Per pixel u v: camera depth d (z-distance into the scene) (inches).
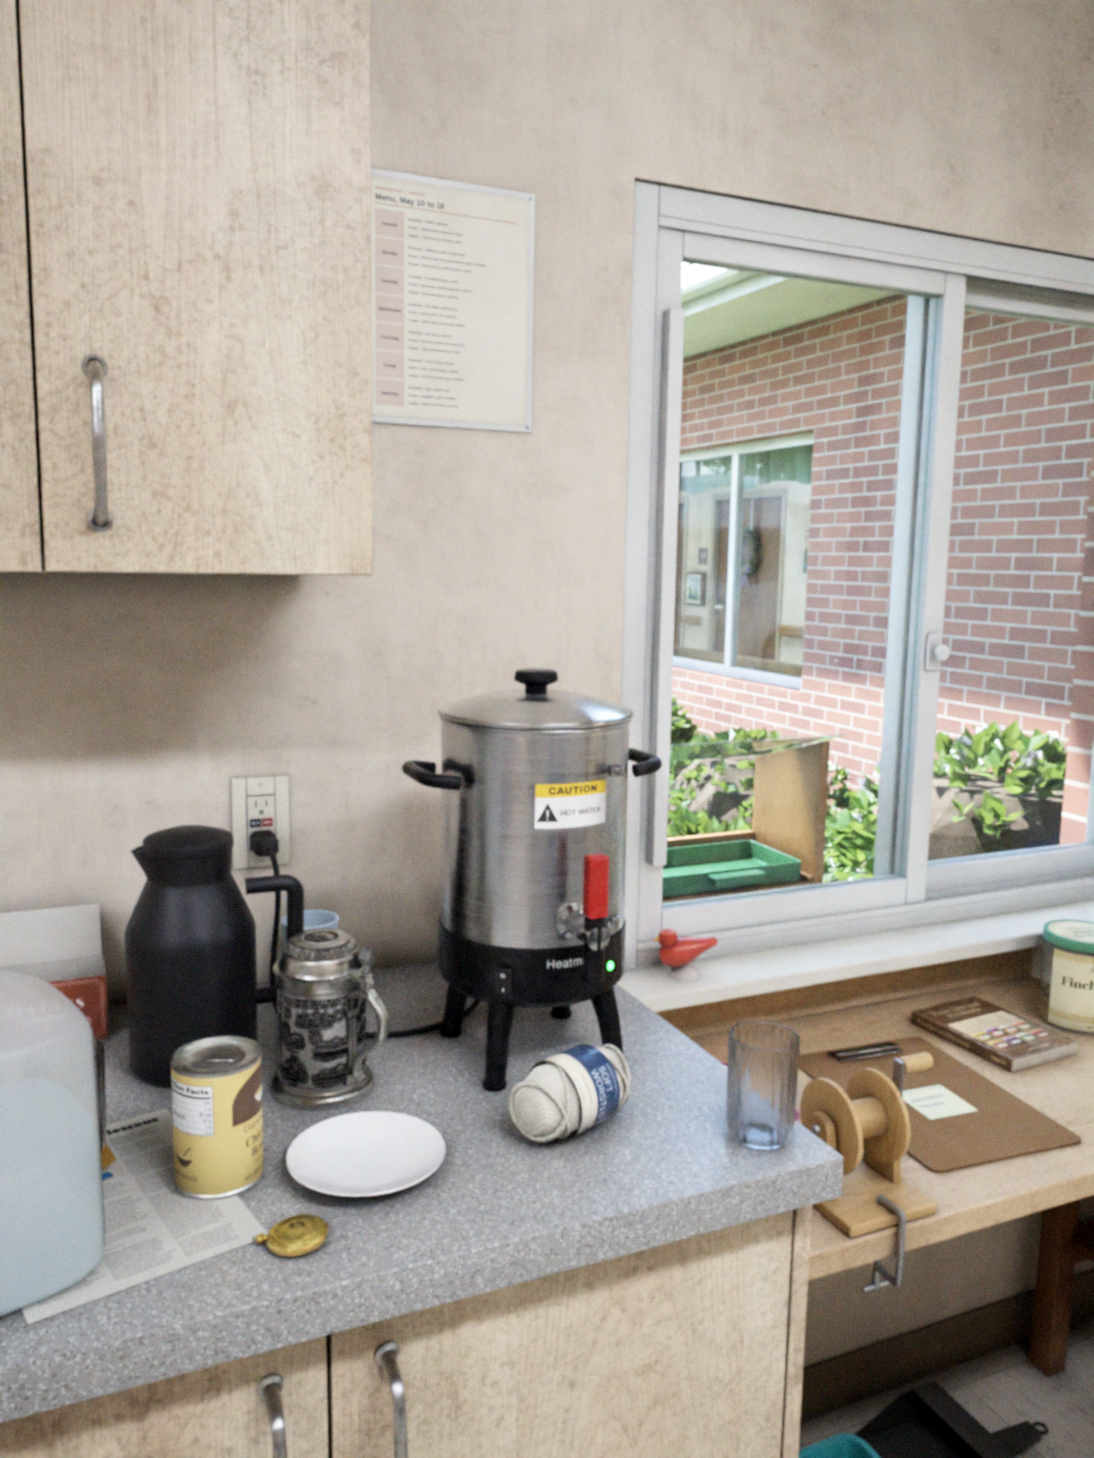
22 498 36.78
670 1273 39.56
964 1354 80.00
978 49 65.26
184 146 37.32
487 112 53.99
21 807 49.71
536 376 56.85
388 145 52.30
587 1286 38.17
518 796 42.95
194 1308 31.44
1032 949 76.28
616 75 56.41
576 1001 44.77
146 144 36.85
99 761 50.79
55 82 35.55
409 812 57.26
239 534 39.75
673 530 60.87
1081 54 68.44
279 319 39.31
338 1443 35.07
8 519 36.69
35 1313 31.07
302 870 55.36
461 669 57.35
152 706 51.40
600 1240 36.21
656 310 59.61
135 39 36.30
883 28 62.43
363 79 39.37
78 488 37.42
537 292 56.27
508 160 54.74
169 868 43.75
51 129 35.68
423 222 53.29
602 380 58.37
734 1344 41.24
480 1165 39.09
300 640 53.77
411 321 53.69
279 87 38.28
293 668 53.82
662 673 61.81
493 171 54.51
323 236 39.54
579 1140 40.89
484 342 55.32
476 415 55.66
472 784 43.68
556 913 43.64
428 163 53.17
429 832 57.86
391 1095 44.05
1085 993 66.63
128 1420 32.19
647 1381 39.80
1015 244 68.45
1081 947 66.37
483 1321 36.65
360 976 42.53
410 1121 40.89
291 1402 34.22
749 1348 41.57
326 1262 33.59
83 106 35.96
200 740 52.49
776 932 68.30
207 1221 35.48
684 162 58.59
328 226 39.56
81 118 35.98
